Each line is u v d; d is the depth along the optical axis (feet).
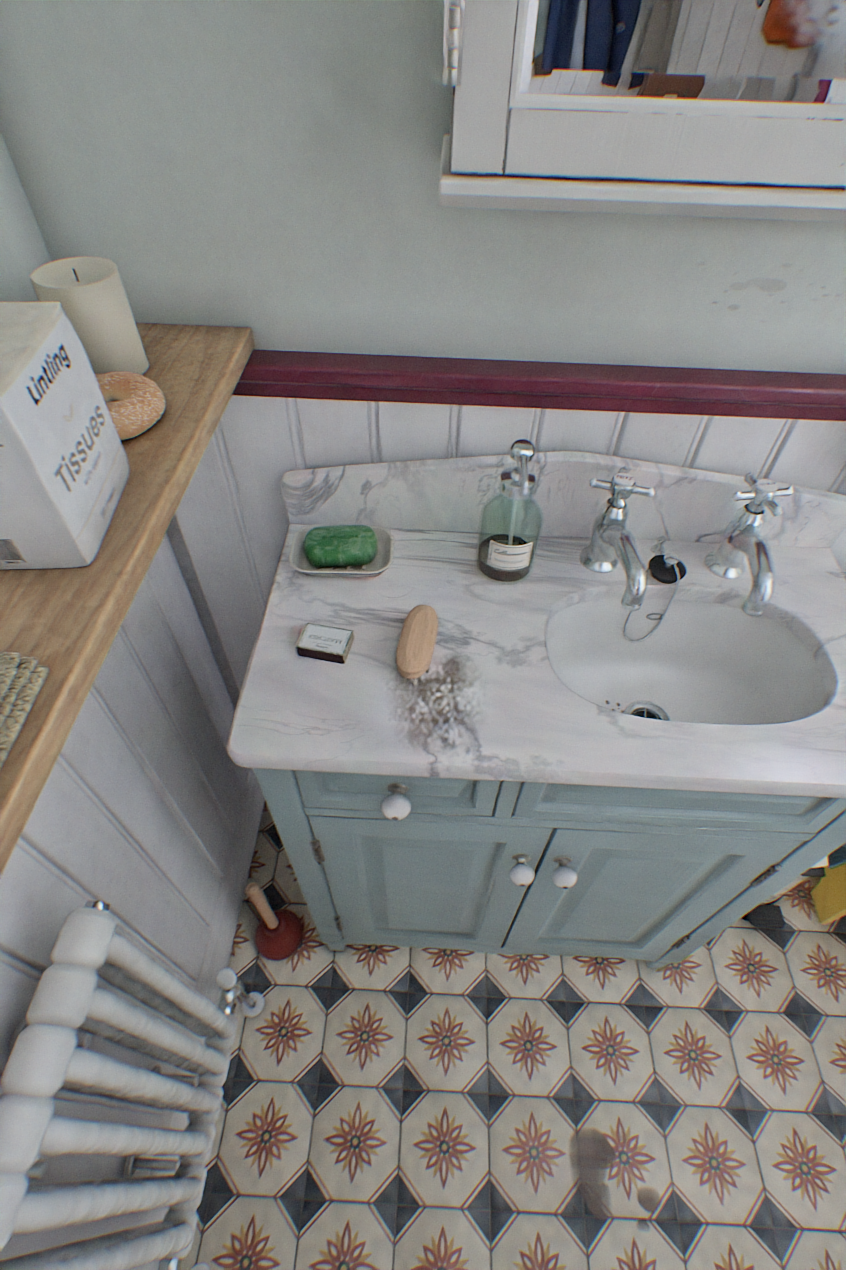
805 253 1.890
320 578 2.435
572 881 2.549
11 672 1.082
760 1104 3.608
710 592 2.445
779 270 1.929
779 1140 3.503
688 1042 3.798
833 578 2.494
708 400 2.155
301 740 1.965
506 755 1.945
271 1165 3.390
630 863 2.660
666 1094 3.629
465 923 3.489
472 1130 3.504
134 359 1.850
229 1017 3.103
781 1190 3.366
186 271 2.009
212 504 2.686
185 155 1.773
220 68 1.627
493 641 2.245
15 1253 2.004
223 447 2.474
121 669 2.508
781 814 2.276
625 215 1.836
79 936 1.831
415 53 1.588
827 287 1.959
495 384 2.132
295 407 2.344
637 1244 3.219
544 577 2.464
